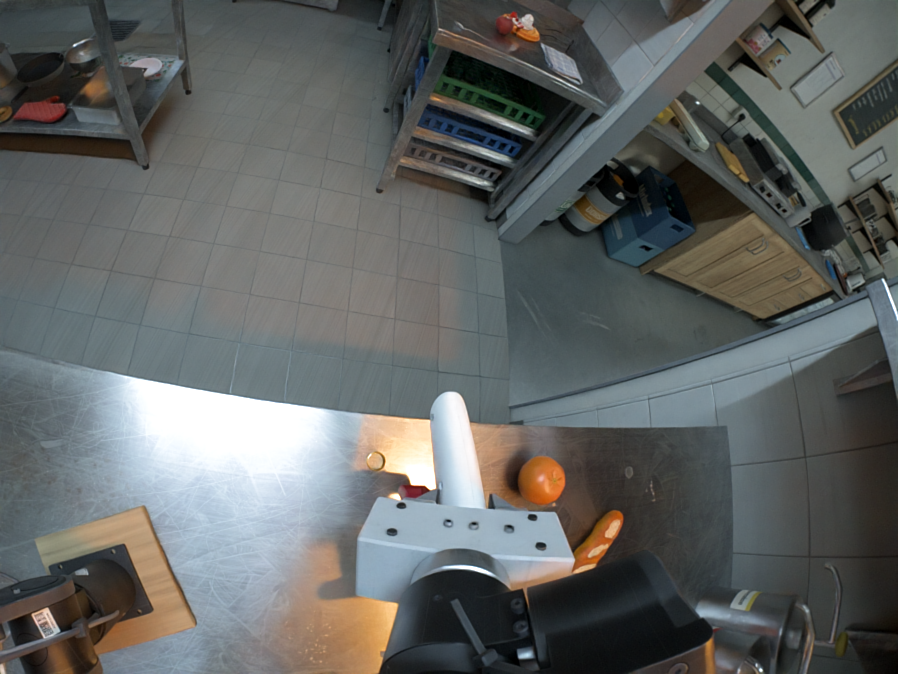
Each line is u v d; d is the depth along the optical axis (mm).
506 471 435
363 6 2524
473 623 105
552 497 385
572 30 1248
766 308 2238
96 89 1275
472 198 1907
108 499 312
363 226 1655
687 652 51
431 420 306
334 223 1622
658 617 69
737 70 1124
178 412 367
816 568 299
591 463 470
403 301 1567
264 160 1659
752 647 228
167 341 1259
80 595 194
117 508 311
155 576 288
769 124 1300
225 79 1814
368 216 1683
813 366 420
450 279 1671
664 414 778
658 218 1683
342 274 1539
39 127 1170
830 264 1752
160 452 346
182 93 1704
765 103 1206
